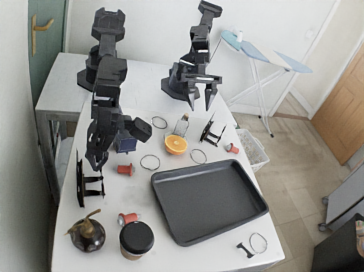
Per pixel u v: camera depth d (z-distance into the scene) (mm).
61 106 788
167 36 1833
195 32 708
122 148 595
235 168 731
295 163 2351
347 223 1319
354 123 2525
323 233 1716
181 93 1089
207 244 516
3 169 514
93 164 499
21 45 582
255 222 606
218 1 1705
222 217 584
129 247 358
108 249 433
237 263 497
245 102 2641
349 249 1122
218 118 1060
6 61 485
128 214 489
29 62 699
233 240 544
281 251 553
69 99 830
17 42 542
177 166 673
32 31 657
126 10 1580
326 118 2991
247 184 687
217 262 486
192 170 650
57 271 357
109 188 545
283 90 2661
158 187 593
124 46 1793
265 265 562
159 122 793
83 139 627
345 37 2806
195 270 457
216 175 691
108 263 410
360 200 1407
